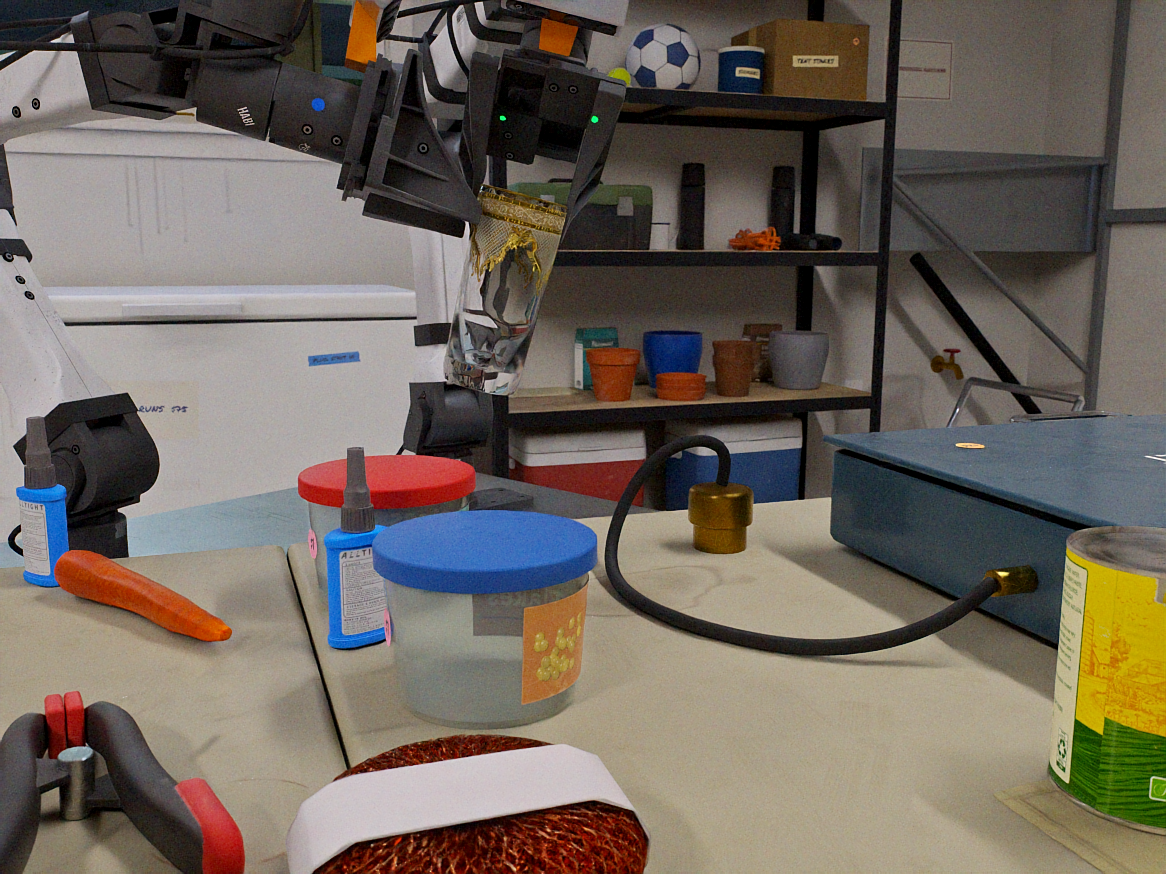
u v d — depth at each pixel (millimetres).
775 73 3035
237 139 2916
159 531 1099
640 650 597
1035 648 604
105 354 2318
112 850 398
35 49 691
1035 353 3933
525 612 487
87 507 833
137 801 401
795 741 489
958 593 657
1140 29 3394
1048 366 3876
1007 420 3982
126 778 411
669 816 424
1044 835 412
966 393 2950
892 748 482
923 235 3384
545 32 801
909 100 3623
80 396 848
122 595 637
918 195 3355
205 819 377
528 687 497
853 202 3613
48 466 699
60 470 824
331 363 2483
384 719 509
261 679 555
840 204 3597
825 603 678
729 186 3448
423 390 1115
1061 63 3744
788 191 3413
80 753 420
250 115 744
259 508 1196
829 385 3437
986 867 390
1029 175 3486
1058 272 3808
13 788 396
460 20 992
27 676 557
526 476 3013
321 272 3060
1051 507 576
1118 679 410
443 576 476
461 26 992
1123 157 3482
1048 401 3885
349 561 586
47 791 407
